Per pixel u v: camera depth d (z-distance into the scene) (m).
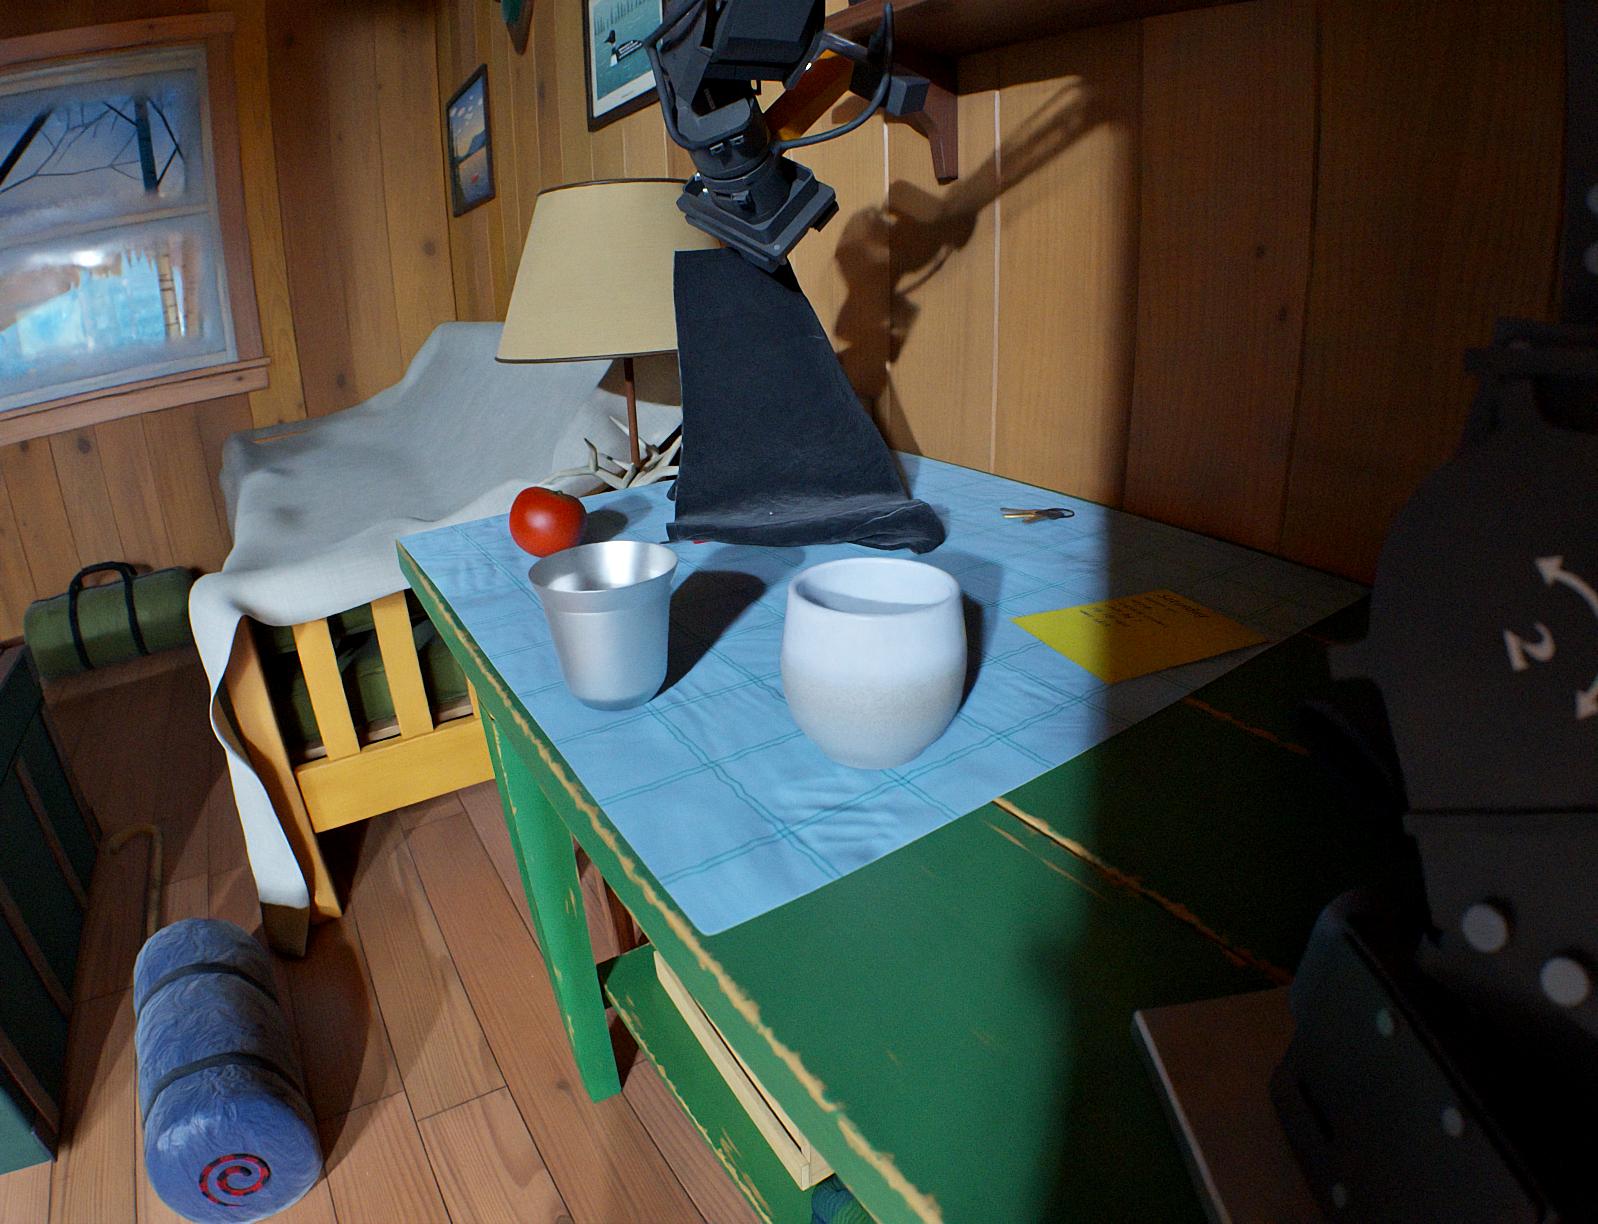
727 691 0.462
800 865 0.325
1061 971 0.267
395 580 1.187
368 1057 1.072
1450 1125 0.126
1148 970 0.264
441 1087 1.035
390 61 2.471
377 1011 1.155
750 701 0.451
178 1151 0.723
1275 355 0.631
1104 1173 0.196
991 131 0.808
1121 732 0.408
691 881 0.318
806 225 0.576
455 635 0.560
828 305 1.120
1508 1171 0.110
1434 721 0.140
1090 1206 0.187
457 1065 1.072
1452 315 0.498
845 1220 0.606
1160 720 0.417
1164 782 0.365
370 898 1.397
